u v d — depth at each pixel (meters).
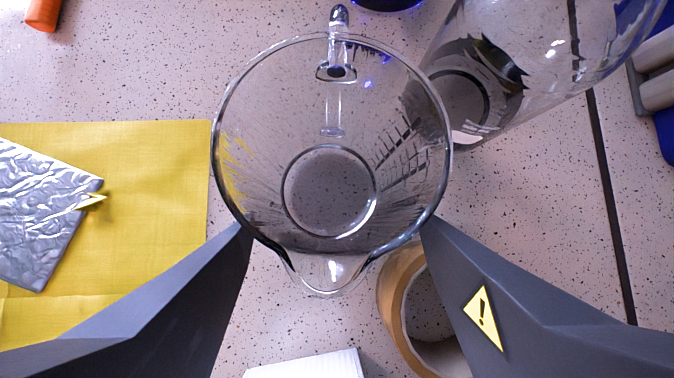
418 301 0.205
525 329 0.054
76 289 0.196
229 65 0.229
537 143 0.229
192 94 0.224
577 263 0.214
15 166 0.206
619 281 0.214
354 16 0.241
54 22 0.223
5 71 0.221
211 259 0.075
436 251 0.089
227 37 0.233
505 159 0.225
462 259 0.074
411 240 0.212
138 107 0.221
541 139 0.229
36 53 0.225
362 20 0.241
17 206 0.201
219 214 0.210
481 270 0.066
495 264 0.068
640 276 0.214
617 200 0.224
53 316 0.193
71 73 0.223
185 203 0.209
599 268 0.214
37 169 0.206
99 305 0.195
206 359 0.075
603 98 0.238
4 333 0.190
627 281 0.214
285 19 0.238
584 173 0.226
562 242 0.216
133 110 0.220
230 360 0.194
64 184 0.205
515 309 0.056
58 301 0.195
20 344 0.190
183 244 0.204
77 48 0.227
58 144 0.213
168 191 0.210
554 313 0.053
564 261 0.214
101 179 0.207
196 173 0.213
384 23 0.241
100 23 0.231
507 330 0.060
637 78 0.236
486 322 0.066
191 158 0.215
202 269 0.071
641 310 0.210
